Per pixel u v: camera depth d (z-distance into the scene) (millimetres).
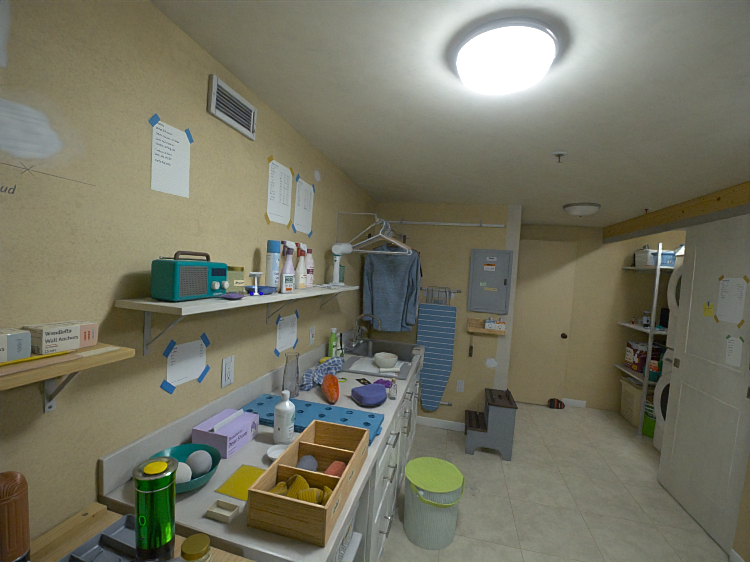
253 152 1378
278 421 1144
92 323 727
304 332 1991
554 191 2539
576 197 2666
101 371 828
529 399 4092
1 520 535
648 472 2679
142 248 919
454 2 819
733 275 1990
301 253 1645
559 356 4004
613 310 3970
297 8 873
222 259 1246
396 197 3161
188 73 1018
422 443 2995
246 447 1121
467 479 2493
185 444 1002
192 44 1021
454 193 2845
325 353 2297
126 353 715
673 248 3797
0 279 618
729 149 1512
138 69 858
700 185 2084
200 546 642
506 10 831
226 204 1244
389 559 1739
